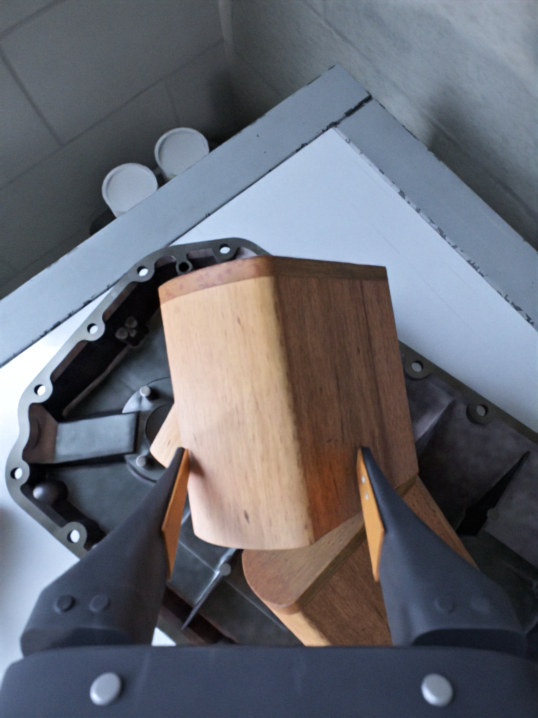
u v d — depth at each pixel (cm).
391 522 15.7
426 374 36.4
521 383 40.4
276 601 26.6
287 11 68.2
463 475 37.1
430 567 13.9
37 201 89.2
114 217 95.7
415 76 56.7
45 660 11.4
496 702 10.5
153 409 38.4
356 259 43.6
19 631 37.0
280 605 26.3
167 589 35.1
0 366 42.1
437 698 10.4
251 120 101.0
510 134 51.1
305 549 28.3
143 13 74.6
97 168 92.5
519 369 40.7
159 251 39.6
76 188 92.9
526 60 44.5
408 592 13.5
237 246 39.5
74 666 11.2
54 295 43.5
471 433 36.4
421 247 43.7
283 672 11.0
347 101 47.5
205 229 44.8
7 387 41.7
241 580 36.0
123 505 37.5
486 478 36.6
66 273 44.0
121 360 41.6
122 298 39.0
